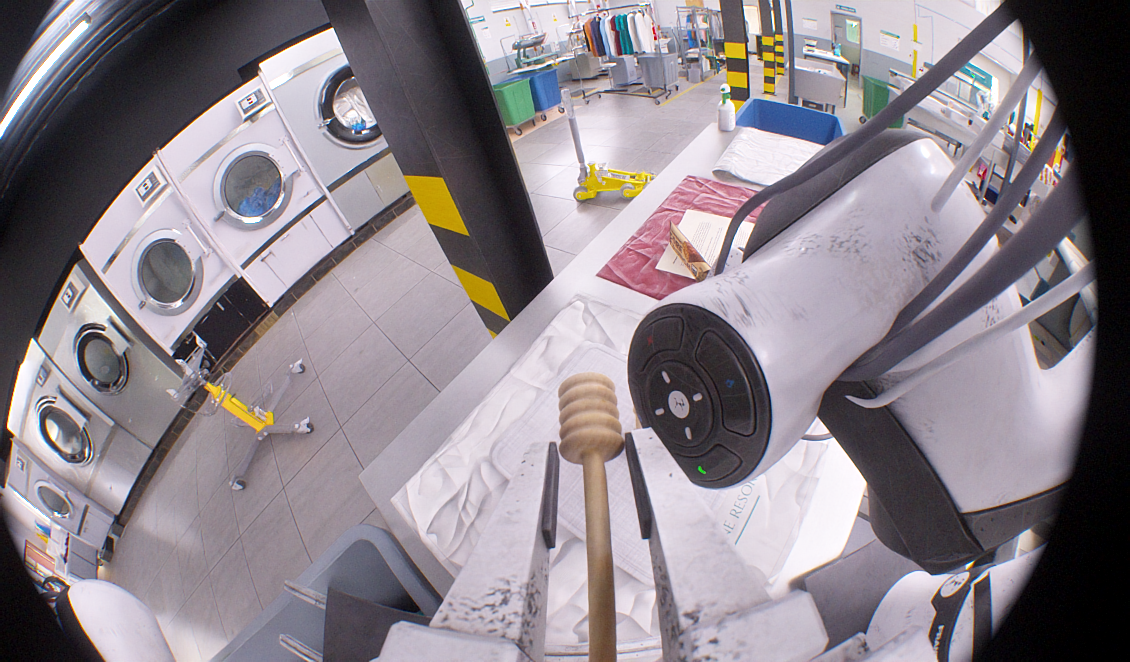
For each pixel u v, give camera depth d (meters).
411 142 0.581
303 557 1.076
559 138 3.878
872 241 0.057
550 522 0.062
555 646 0.228
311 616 0.377
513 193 0.809
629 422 0.414
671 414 0.104
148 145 1.213
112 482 1.167
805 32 4.304
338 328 2.319
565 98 2.012
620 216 0.758
